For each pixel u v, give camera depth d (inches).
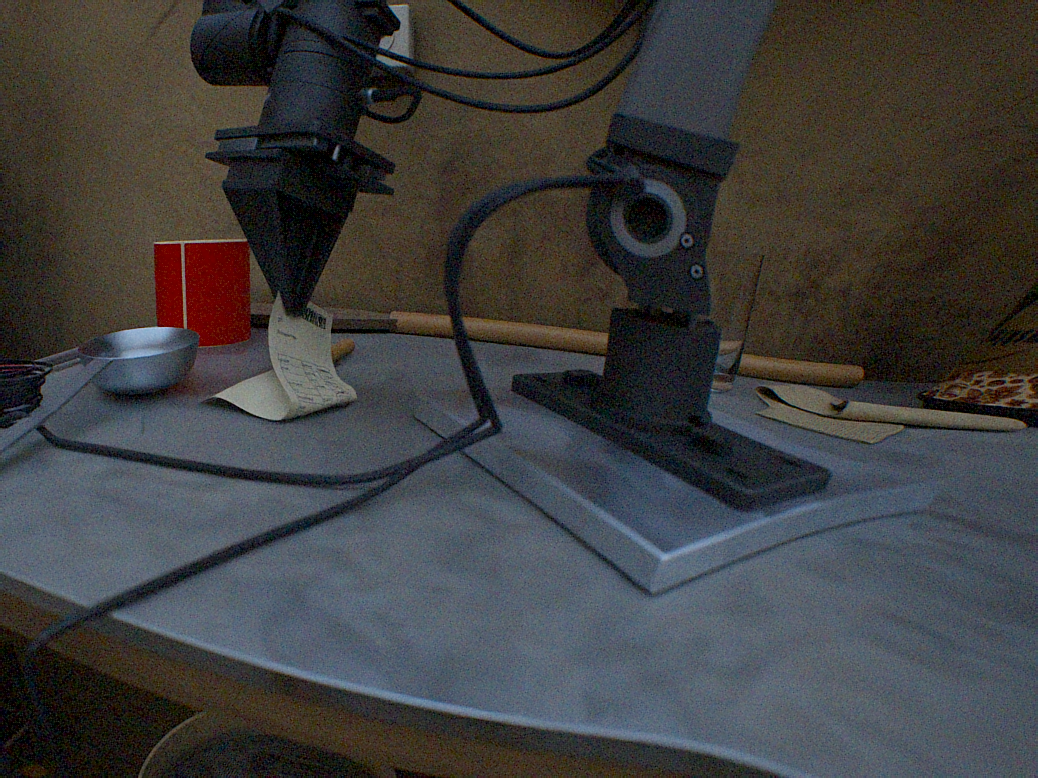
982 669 5.41
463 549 8.25
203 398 15.48
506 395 13.58
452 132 24.20
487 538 8.53
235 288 21.68
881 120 17.90
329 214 13.95
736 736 4.44
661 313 9.92
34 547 8.07
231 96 27.37
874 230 18.76
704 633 5.91
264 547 8.34
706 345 9.22
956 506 9.03
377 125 25.35
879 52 17.52
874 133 18.03
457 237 7.89
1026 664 5.57
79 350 15.33
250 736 30.69
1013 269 18.19
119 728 41.37
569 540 8.37
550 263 24.57
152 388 14.95
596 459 9.70
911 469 10.69
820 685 5.00
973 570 7.12
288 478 10.26
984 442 12.49
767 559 7.33
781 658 5.36
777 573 6.96
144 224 31.77
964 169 17.76
